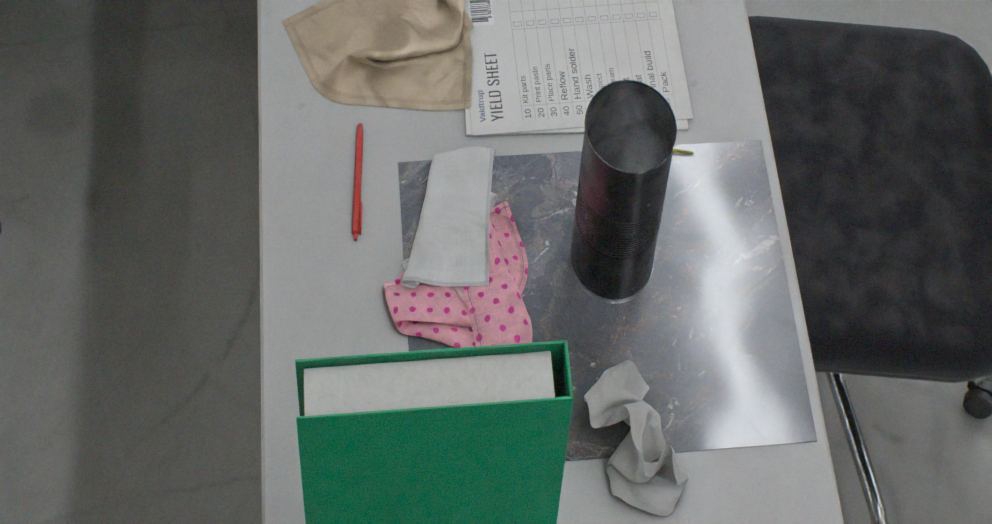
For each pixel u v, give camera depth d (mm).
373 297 1844
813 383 1817
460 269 1850
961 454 2661
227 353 2688
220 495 2568
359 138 1938
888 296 2218
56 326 2698
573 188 1926
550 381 1468
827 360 2204
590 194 1748
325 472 1499
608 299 1848
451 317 1817
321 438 1456
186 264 2766
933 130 2358
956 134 2355
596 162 1707
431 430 1466
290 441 1754
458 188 1901
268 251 1867
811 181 2307
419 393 1456
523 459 1518
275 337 1814
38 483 2564
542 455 1516
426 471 1516
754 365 1823
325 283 1850
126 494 2561
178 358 2680
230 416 2634
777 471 1763
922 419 2688
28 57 2958
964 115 2371
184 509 2554
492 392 1460
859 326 2194
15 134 2877
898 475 2638
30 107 2906
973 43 3074
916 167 2326
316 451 1471
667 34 2039
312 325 1823
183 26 3008
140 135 2888
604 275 1820
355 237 1874
